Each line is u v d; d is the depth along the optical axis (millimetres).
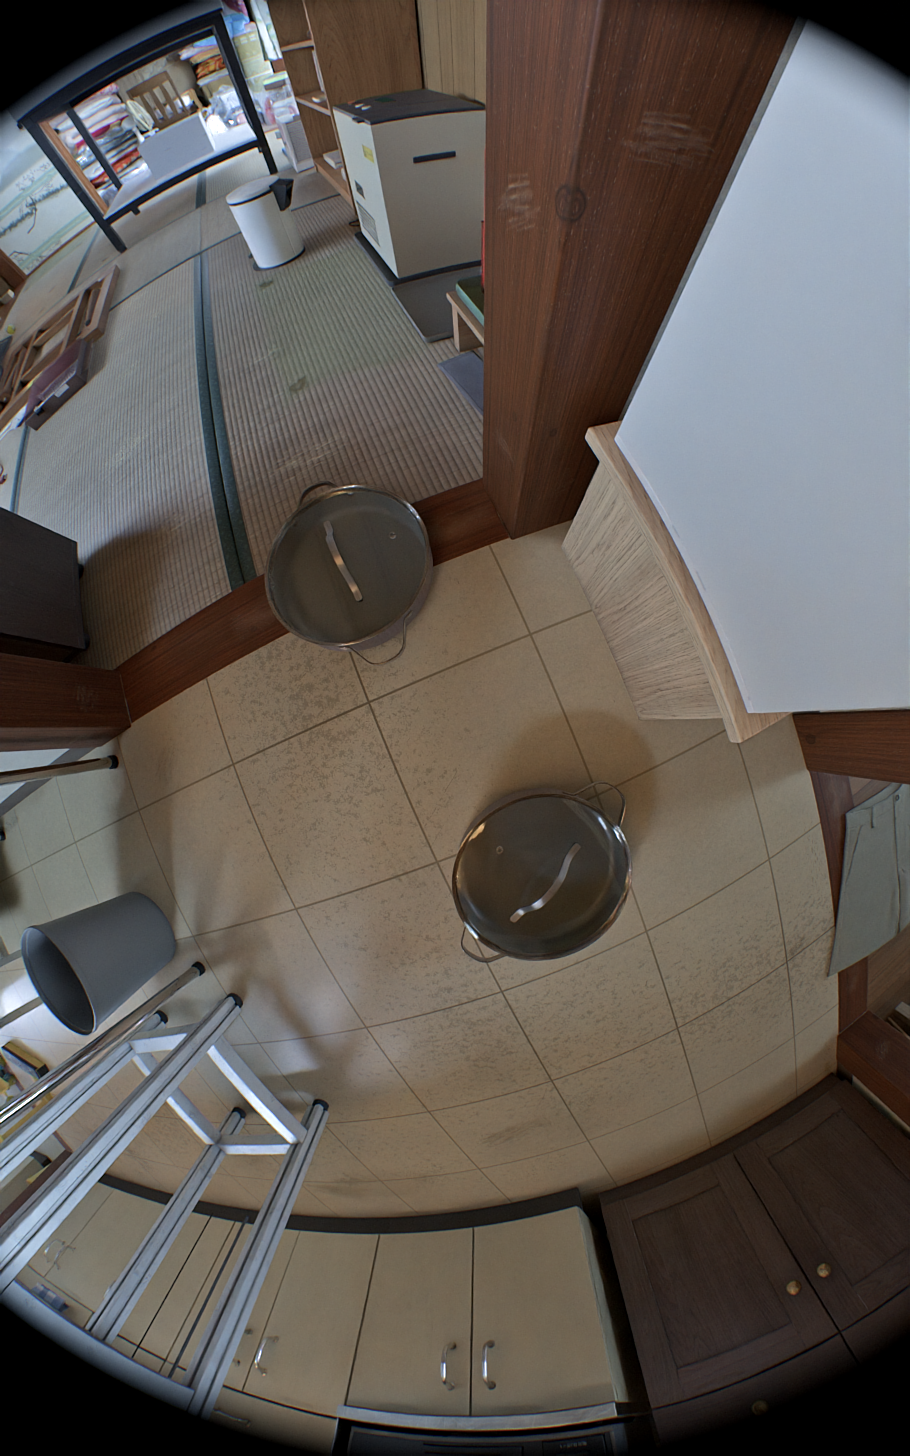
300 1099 613
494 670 648
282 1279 325
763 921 628
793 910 628
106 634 654
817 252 76
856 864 625
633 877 634
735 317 148
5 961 502
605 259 167
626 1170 599
